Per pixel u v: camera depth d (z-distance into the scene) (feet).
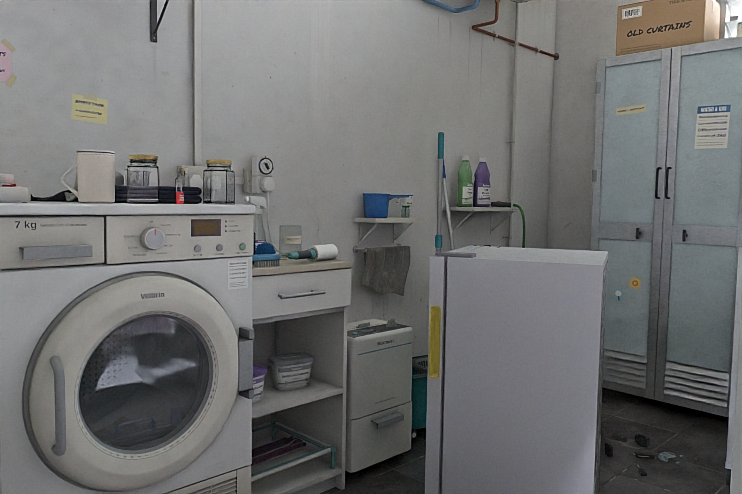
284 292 6.171
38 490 4.202
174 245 4.772
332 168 8.414
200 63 6.894
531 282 5.242
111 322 4.328
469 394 5.510
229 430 5.241
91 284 4.364
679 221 9.386
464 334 5.495
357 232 8.817
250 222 5.244
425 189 9.801
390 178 9.224
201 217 4.919
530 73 11.731
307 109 8.052
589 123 11.829
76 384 4.200
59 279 4.212
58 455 3.974
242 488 5.379
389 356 7.418
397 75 9.193
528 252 6.163
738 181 8.793
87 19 6.076
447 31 9.939
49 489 4.251
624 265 10.020
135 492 4.688
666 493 7.031
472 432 5.520
